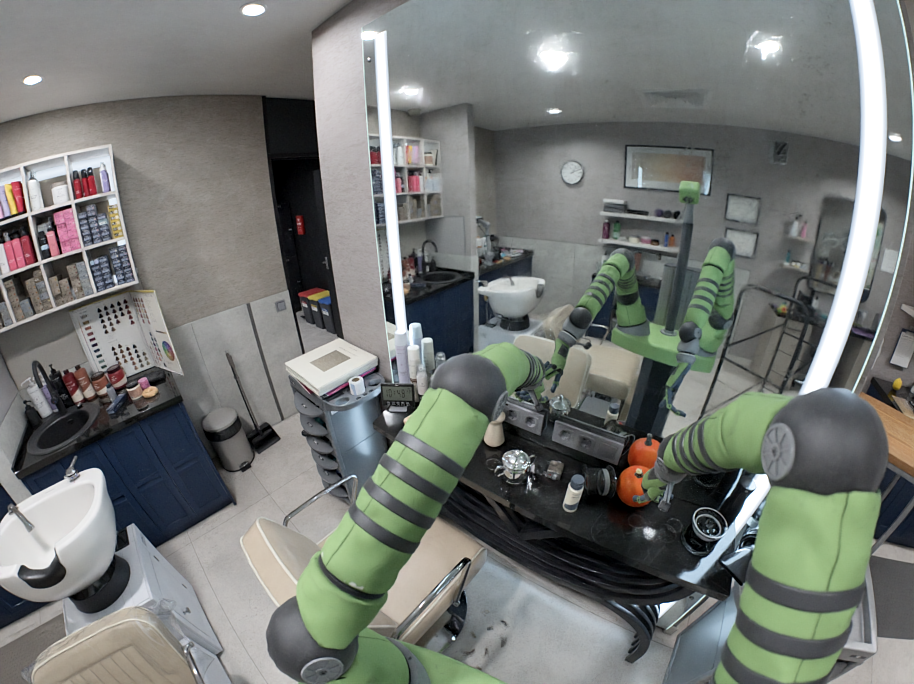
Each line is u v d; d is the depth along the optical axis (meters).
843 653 0.228
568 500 0.810
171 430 1.416
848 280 0.388
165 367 1.663
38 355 1.134
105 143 1.201
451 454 0.368
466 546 1.080
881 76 0.194
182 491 1.485
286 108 2.039
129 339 1.560
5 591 0.577
